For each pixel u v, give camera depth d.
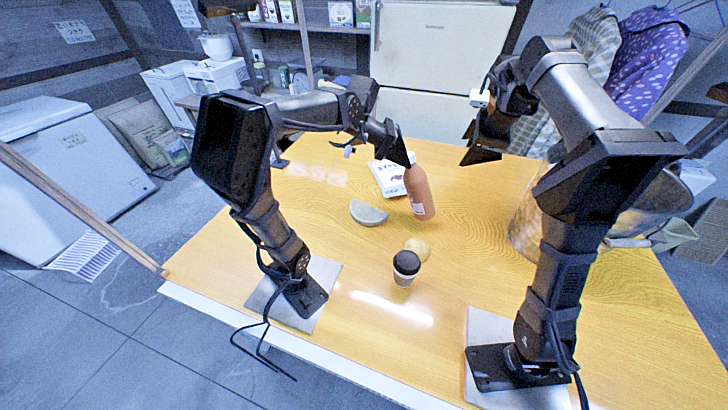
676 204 0.467
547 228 0.347
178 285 0.605
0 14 1.549
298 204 0.809
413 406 0.434
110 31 2.056
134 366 1.219
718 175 1.428
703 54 0.645
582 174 0.278
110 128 2.074
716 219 1.533
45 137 1.476
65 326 1.359
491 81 0.502
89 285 1.537
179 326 1.356
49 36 1.755
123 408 1.101
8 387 1.159
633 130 0.267
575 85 0.316
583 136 0.290
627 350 0.493
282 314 0.537
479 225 0.738
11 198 1.407
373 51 1.037
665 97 0.722
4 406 1.108
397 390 0.451
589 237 0.313
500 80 0.457
